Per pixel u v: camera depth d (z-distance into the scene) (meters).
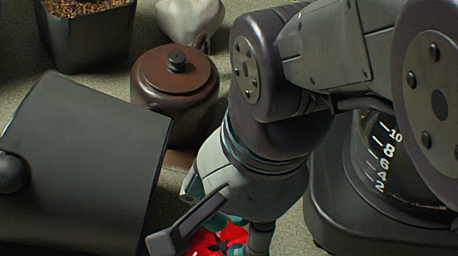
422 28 0.387
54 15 0.990
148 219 0.935
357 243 0.894
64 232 0.834
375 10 0.444
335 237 0.900
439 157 0.394
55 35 1.001
